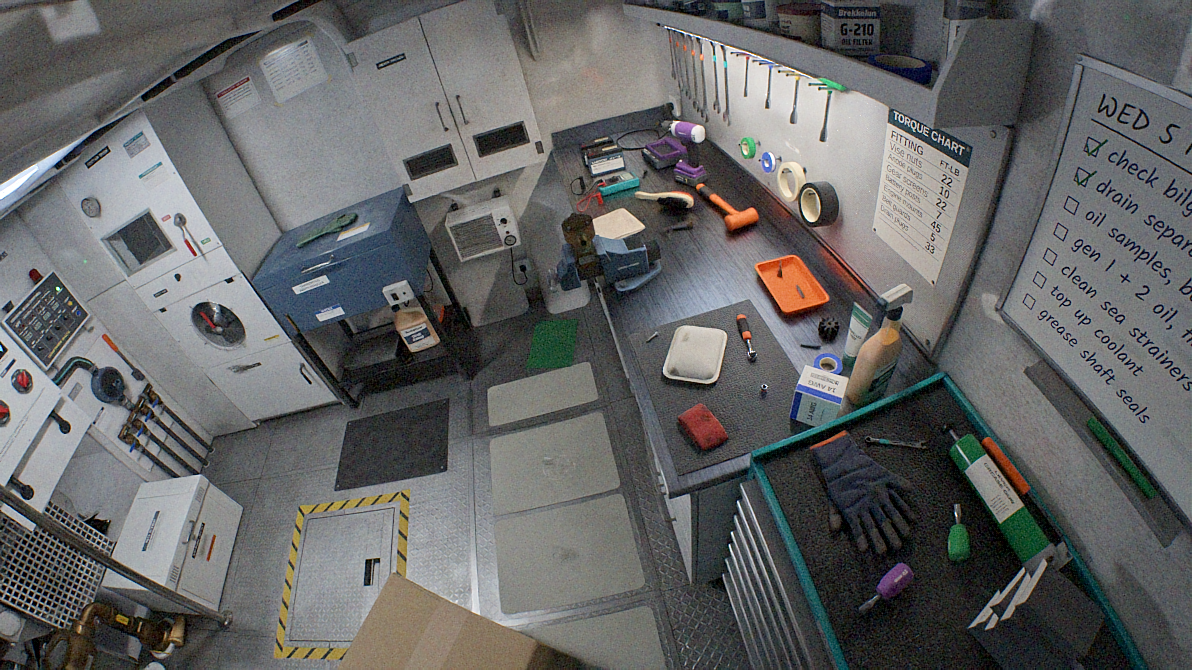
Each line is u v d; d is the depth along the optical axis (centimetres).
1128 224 29.4
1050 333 44.9
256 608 157.2
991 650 36.6
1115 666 25.6
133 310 183.6
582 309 267.6
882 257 86.9
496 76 173.5
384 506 193.0
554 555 161.2
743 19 86.8
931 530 54.0
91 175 137.6
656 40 193.2
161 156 143.3
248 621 152.1
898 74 51.0
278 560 176.7
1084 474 39.5
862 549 54.8
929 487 59.2
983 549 48.1
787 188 113.2
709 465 84.2
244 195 197.2
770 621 73.8
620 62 202.7
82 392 159.4
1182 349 23.9
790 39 67.2
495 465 199.4
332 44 174.8
